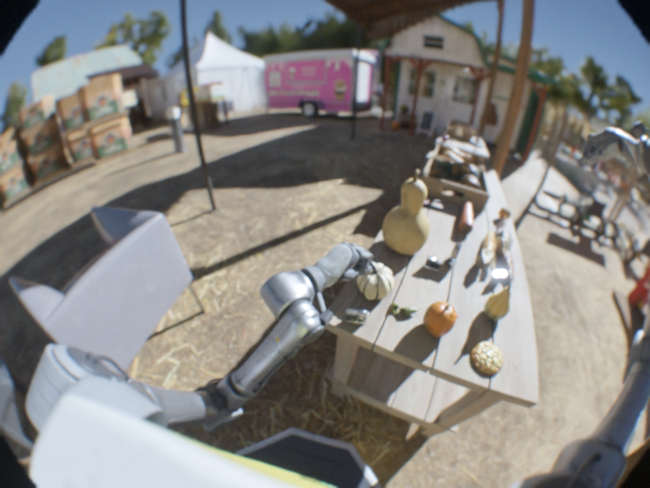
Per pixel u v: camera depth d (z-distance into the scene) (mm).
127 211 946
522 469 613
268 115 8470
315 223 2200
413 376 885
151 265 878
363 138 5164
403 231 691
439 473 697
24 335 895
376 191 2808
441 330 486
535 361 441
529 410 844
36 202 2943
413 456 774
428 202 1048
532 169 4588
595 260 1831
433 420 731
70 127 4050
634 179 2180
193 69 7588
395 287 656
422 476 698
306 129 5894
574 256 1886
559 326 1236
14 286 479
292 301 414
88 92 3352
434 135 6238
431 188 1121
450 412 663
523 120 4862
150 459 77
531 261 1817
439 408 767
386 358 957
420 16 3271
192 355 1125
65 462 50
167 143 5372
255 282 1590
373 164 3637
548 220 2501
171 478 73
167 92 9103
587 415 697
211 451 116
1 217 2568
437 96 5786
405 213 694
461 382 441
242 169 3379
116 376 214
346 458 615
